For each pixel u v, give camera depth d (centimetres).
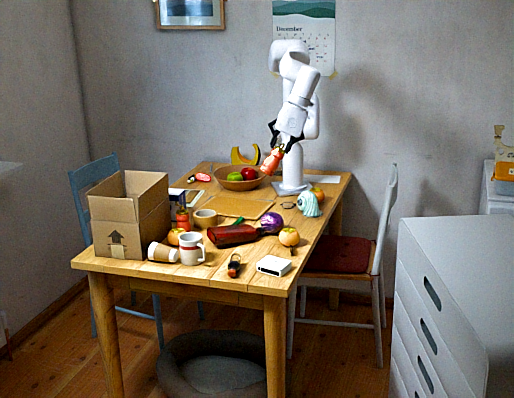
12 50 275.9
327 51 282.1
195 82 307.6
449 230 196.8
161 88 314.4
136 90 319.1
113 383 234.7
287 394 256.7
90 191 211.0
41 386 265.5
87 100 330.2
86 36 316.8
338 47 280.2
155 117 321.4
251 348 267.8
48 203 310.1
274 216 225.8
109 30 311.7
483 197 256.4
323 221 241.0
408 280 201.5
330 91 288.5
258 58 293.4
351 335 296.5
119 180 230.5
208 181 287.9
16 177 285.5
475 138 276.3
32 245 300.8
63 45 311.0
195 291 208.8
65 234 326.3
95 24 312.8
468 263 174.9
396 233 303.8
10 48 274.6
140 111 322.8
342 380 264.5
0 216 277.5
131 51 312.1
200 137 317.6
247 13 287.3
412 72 274.3
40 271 308.6
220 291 205.6
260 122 304.7
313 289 328.6
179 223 226.8
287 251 216.3
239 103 304.4
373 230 307.0
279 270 197.5
